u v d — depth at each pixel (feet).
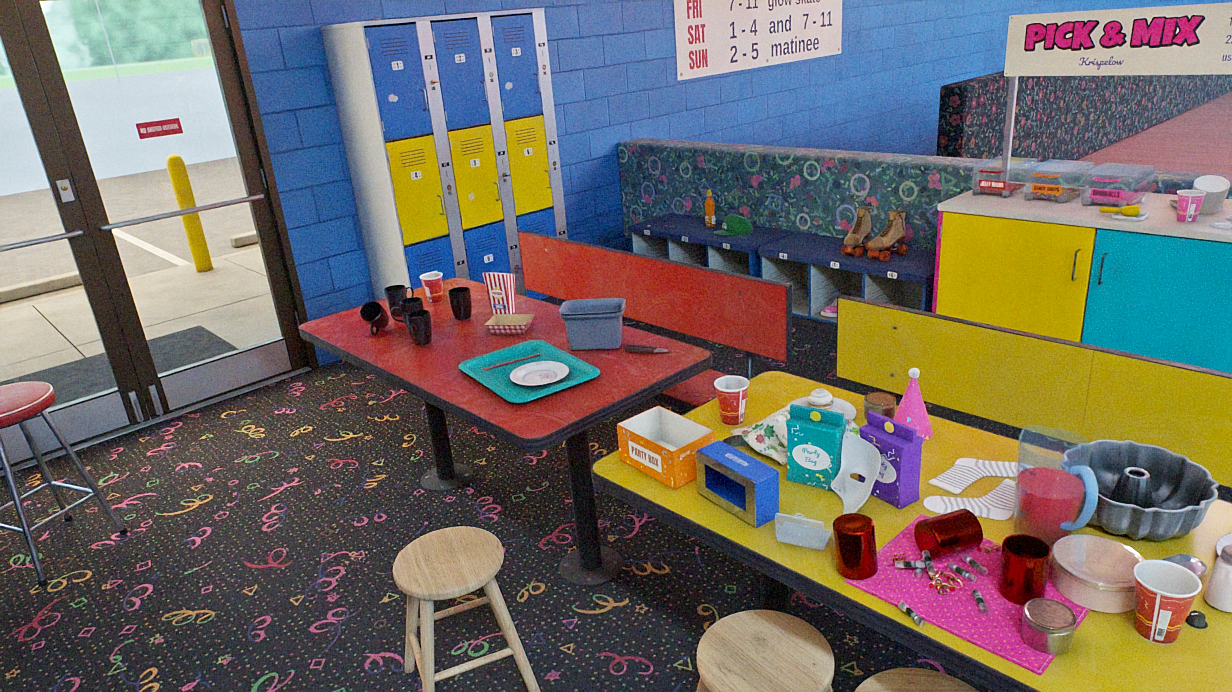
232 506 11.223
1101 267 10.687
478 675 7.922
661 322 10.799
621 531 9.932
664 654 7.977
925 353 8.099
